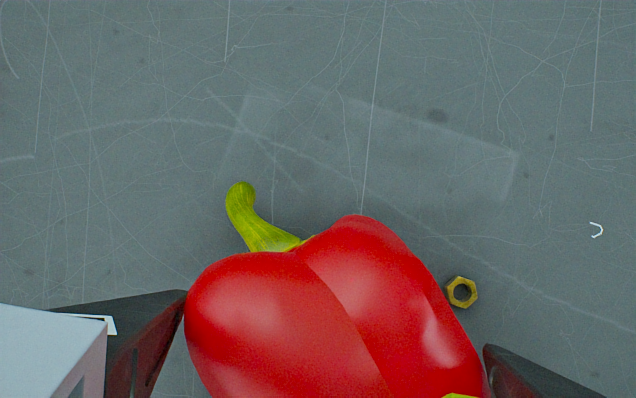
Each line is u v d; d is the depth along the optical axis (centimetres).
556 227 20.1
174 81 20.8
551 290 20.0
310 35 20.8
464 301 19.6
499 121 20.4
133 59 20.8
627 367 19.8
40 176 20.6
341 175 20.4
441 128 20.4
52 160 20.7
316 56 20.7
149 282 20.3
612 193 20.2
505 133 20.4
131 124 20.7
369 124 20.5
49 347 8.1
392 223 20.3
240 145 20.6
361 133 20.5
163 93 20.7
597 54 20.5
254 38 20.8
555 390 12.1
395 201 20.3
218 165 20.5
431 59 20.6
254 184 20.5
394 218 20.3
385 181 20.4
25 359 7.8
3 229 20.6
